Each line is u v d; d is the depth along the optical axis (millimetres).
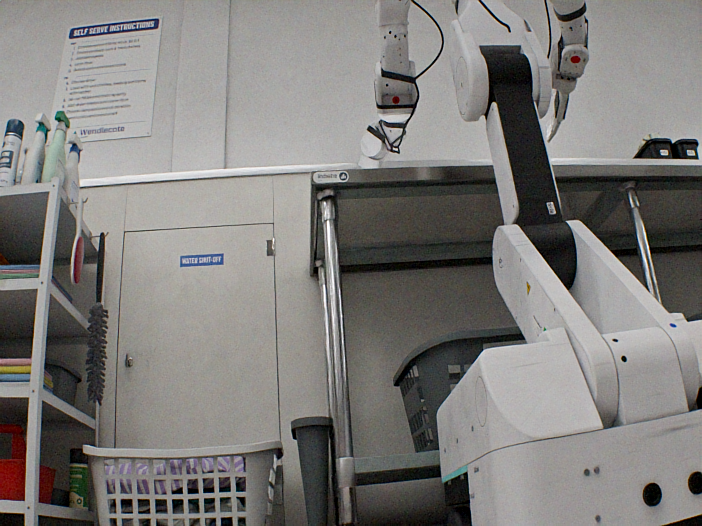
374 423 1988
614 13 3232
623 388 784
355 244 2038
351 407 2002
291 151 2734
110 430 1912
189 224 2194
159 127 2738
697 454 736
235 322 2077
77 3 2992
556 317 933
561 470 734
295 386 2014
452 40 1475
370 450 1956
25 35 2902
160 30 2937
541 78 1344
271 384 2011
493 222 1978
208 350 2036
